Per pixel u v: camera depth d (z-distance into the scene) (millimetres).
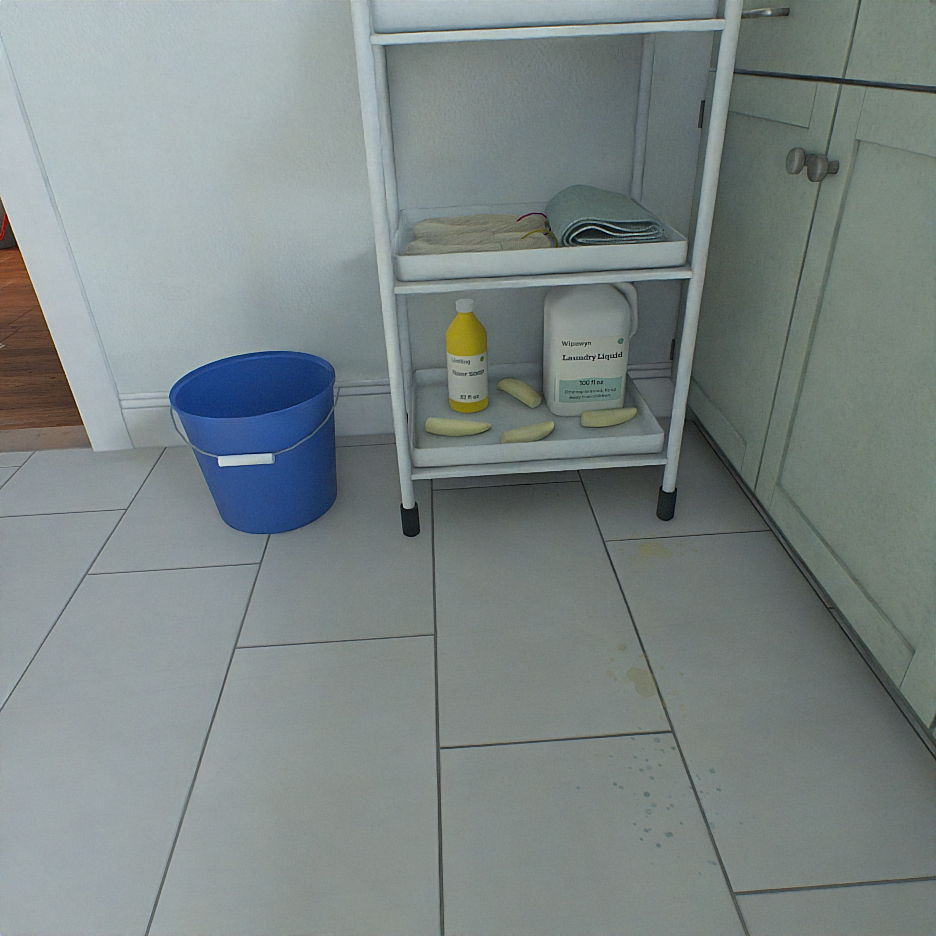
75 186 1318
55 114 1255
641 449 1230
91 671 1024
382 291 1039
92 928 722
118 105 1253
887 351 805
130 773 876
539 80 1269
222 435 1159
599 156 1342
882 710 914
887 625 825
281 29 1207
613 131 1320
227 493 1246
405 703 953
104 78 1230
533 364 1505
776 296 1045
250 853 783
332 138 1300
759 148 1085
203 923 722
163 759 892
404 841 788
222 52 1220
